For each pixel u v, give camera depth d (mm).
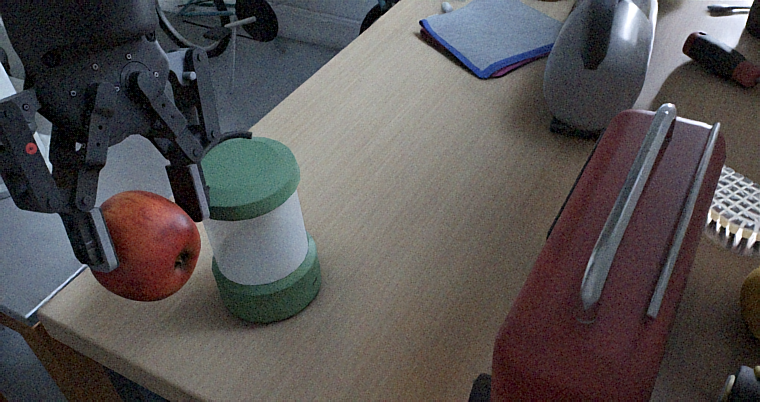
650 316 354
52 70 339
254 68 2709
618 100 678
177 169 424
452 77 844
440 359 536
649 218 414
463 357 536
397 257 622
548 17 913
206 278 620
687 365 516
